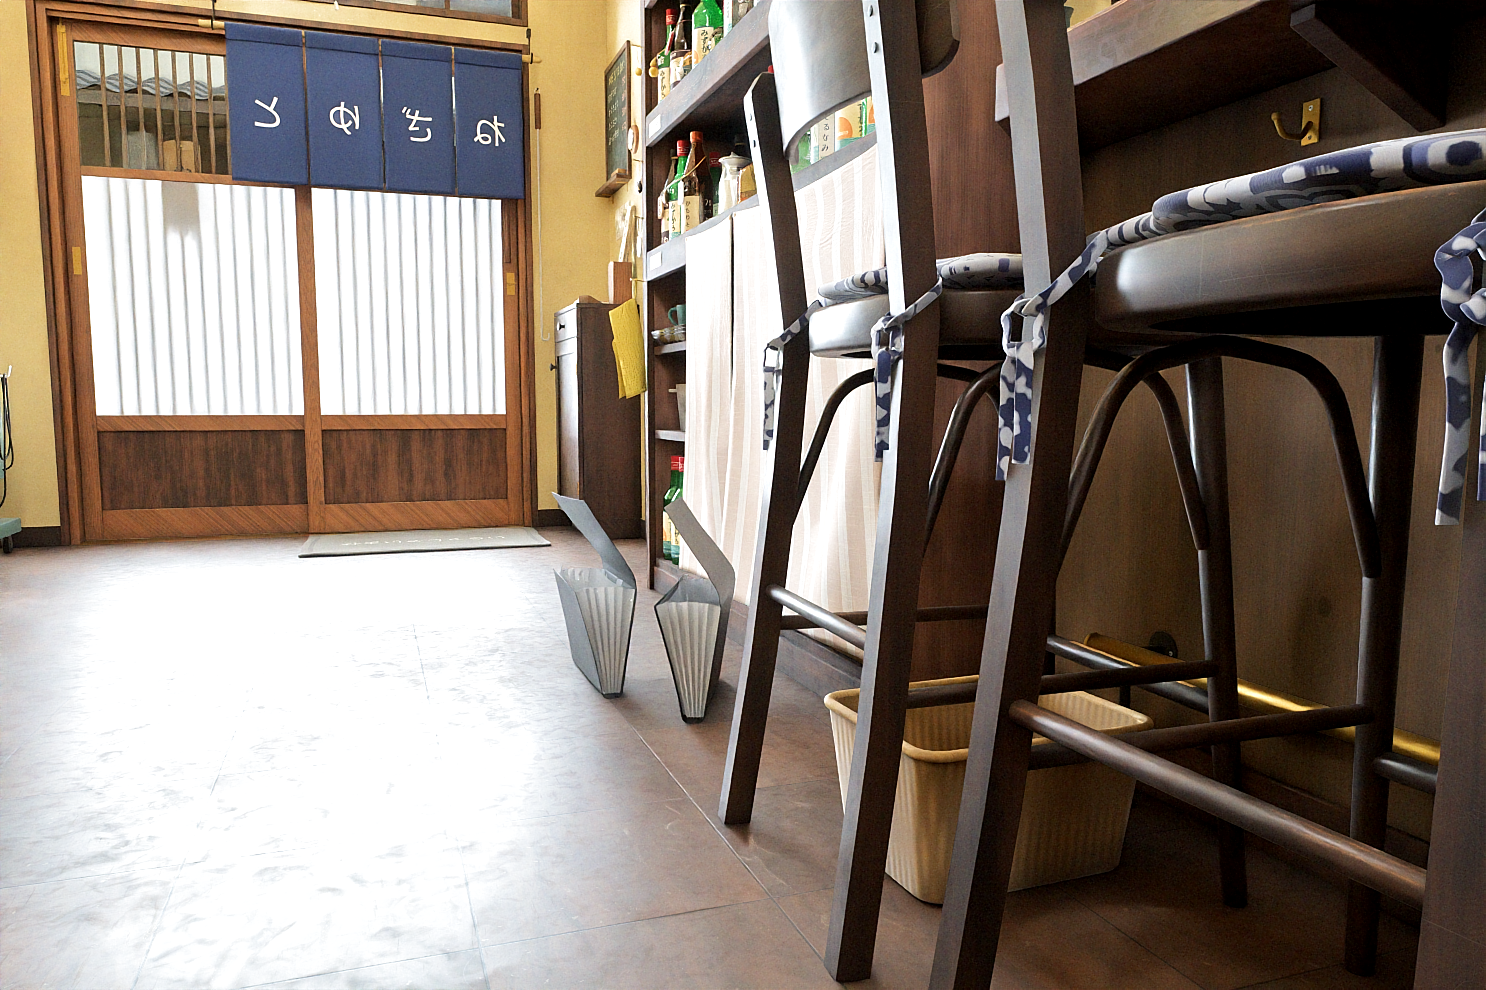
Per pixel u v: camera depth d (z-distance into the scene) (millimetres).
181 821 1319
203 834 1280
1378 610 898
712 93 2453
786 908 1092
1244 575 1249
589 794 1410
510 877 1163
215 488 4103
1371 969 961
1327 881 1144
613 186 4174
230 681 1984
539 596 2855
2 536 3503
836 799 1392
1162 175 1353
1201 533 1062
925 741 1313
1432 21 979
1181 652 1351
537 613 2624
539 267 4337
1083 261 745
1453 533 1006
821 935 1036
